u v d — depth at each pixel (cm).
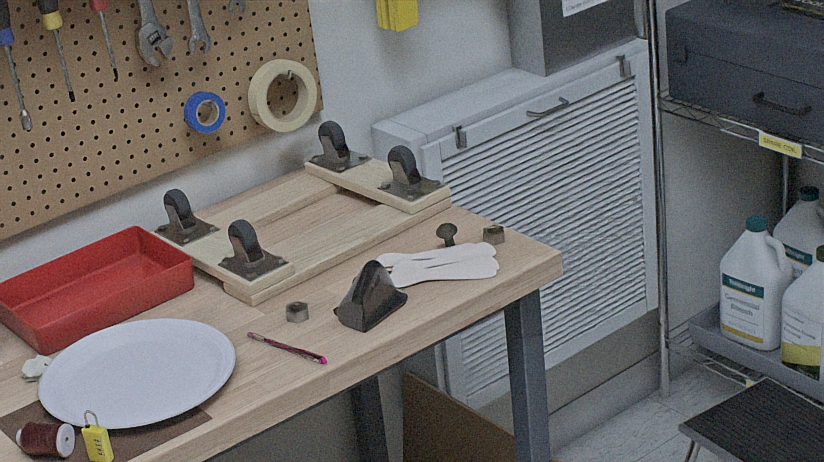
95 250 215.8
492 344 263.5
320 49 236.7
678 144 295.7
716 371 294.7
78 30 208.5
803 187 297.0
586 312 276.1
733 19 262.4
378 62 244.3
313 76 234.8
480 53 256.7
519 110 248.9
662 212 292.1
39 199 213.2
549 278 201.8
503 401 287.9
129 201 224.7
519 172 254.4
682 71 273.3
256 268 202.6
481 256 202.3
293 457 260.1
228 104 227.1
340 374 184.7
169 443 173.8
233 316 199.3
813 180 313.0
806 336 274.8
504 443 245.2
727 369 318.1
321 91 236.7
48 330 195.3
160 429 176.5
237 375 185.4
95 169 217.1
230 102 227.2
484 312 196.3
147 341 195.8
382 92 246.7
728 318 297.2
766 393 268.9
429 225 214.9
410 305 194.7
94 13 209.2
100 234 223.5
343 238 211.4
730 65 262.0
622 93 263.3
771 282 285.3
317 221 221.8
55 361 191.2
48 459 174.1
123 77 215.1
